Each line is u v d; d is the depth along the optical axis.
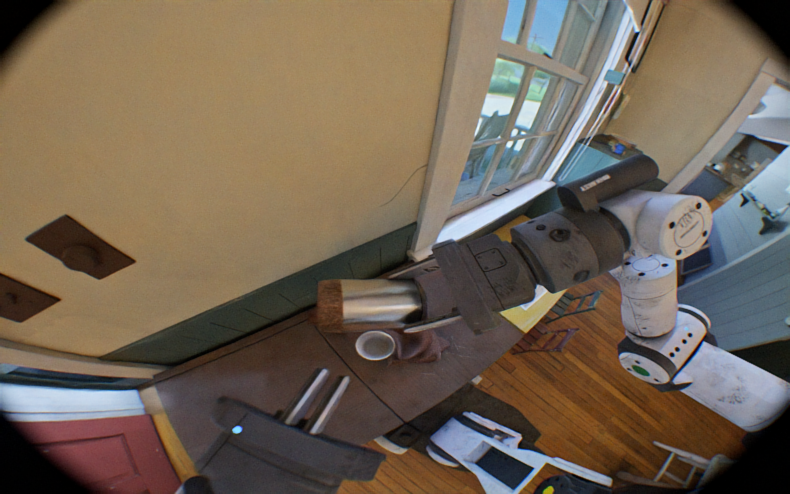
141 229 0.179
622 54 0.404
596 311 1.216
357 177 0.329
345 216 0.387
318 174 0.284
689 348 0.128
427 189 0.444
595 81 0.543
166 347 0.340
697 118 0.590
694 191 2.709
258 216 0.277
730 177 2.738
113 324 0.214
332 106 0.214
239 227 0.271
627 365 0.179
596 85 0.557
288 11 0.102
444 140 0.340
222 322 0.407
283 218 0.307
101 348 0.213
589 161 0.828
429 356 0.456
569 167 0.928
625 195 0.147
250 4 0.082
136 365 0.293
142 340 0.274
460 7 0.147
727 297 0.618
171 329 0.308
